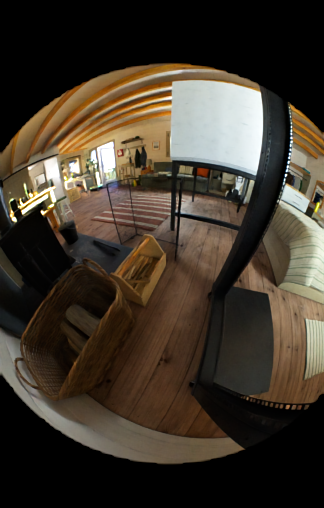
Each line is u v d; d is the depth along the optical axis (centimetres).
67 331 34.4
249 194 242.2
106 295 52.7
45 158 109.2
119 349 45.9
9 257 22.7
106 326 32.7
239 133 38.5
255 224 31.4
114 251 99.8
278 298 66.6
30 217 31.6
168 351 49.1
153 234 120.2
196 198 229.1
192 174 285.4
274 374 29.5
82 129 117.0
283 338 44.4
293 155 102.9
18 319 25.2
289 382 19.6
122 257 94.5
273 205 24.5
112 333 36.2
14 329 16.2
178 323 59.9
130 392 31.8
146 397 30.8
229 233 128.0
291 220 60.5
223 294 59.5
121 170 350.6
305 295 58.5
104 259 92.5
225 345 40.8
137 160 308.3
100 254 97.0
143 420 19.9
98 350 28.3
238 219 162.9
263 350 35.4
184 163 73.3
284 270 66.0
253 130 31.2
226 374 31.2
